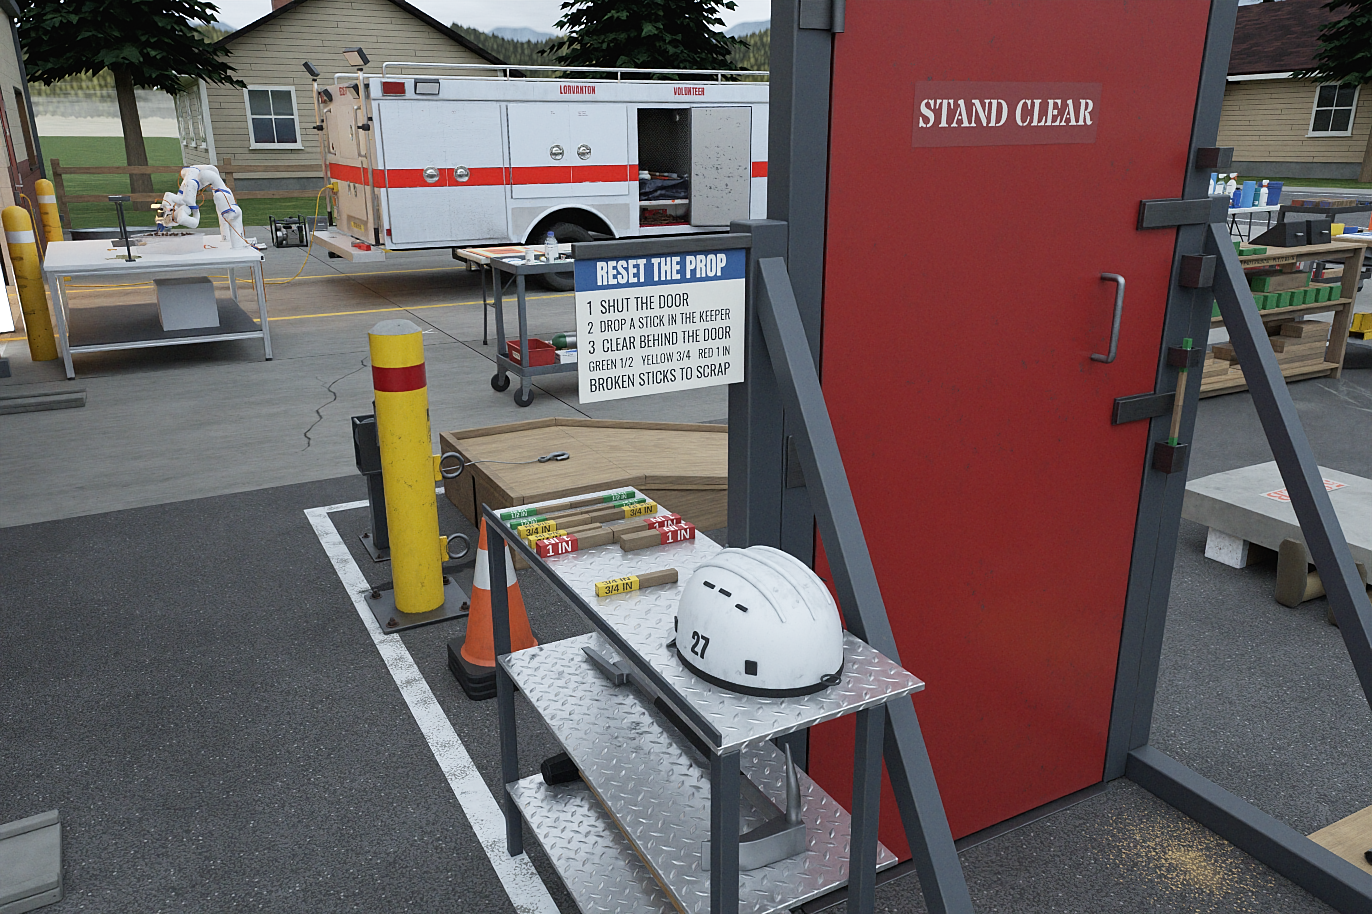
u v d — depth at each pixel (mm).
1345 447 5357
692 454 4737
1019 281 2037
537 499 3873
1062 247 2067
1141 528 2423
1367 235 6890
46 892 2251
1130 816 2514
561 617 3543
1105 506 2347
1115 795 2592
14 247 7316
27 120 15579
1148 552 2460
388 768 2715
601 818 2196
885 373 1937
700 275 1695
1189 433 2413
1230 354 6682
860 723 1461
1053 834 2450
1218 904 2236
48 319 7548
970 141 1885
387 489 3436
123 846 2438
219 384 6852
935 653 2208
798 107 1693
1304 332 6596
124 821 2525
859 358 1898
